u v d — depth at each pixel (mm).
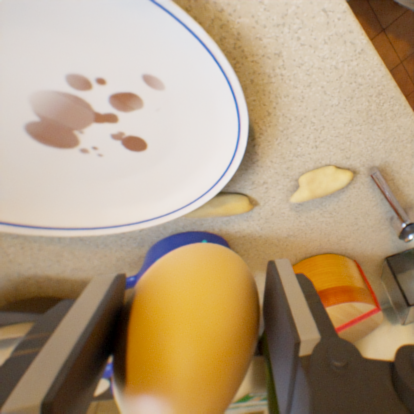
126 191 211
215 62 164
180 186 220
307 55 198
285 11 176
